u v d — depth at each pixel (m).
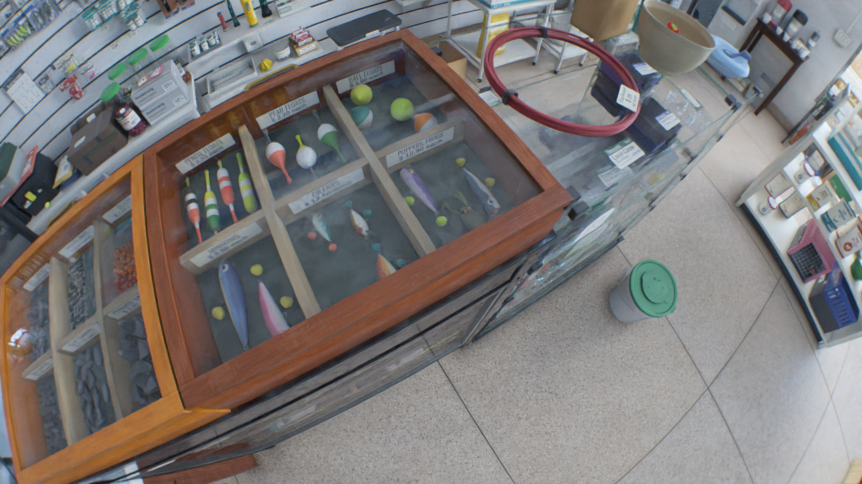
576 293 1.406
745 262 1.462
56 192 1.025
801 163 1.240
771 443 1.032
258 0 1.233
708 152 1.787
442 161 0.451
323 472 1.107
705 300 1.379
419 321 0.384
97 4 0.709
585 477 1.088
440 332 0.831
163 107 1.138
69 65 0.819
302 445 1.147
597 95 0.732
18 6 0.432
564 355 1.299
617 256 1.477
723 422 1.124
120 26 0.894
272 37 1.447
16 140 0.816
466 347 1.318
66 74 0.817
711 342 1.291
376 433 1.179
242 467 0.989
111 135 1.045
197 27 1.158
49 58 0.726
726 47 0.535
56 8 0.589
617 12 0.490
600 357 1.291
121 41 0.950
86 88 0.977
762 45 1.829
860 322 0.932
